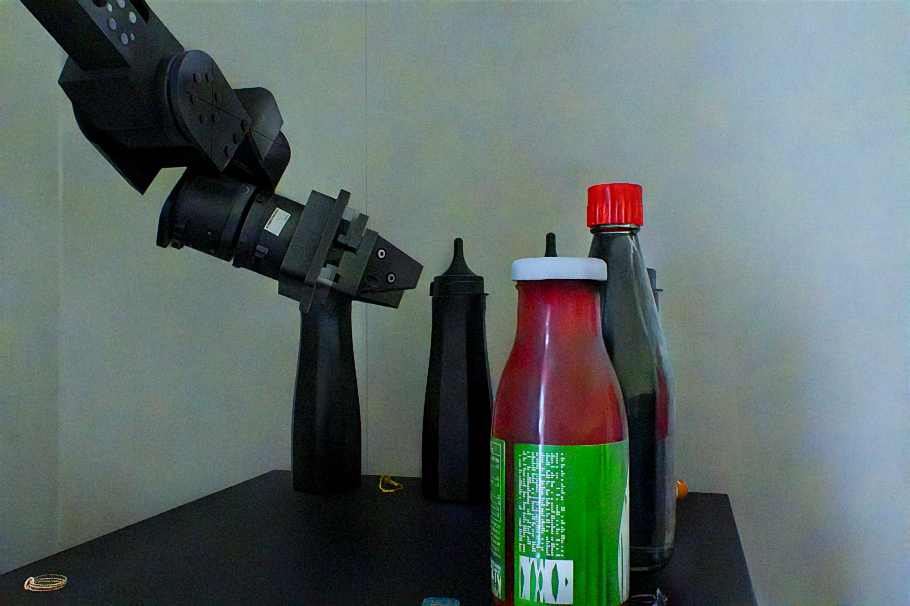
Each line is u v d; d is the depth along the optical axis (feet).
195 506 2.097
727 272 2.452
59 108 3.104
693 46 2.486
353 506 2.092
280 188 2.858
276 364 2.854
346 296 1.692
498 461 1.245
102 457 3.044
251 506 2.095
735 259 2.446
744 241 2.440
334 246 1.901
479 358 2.165
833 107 2.377
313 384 2.240
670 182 2.500
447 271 2.199
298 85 2.843
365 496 2.207
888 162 2.337
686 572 1.547
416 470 2.711
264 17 2.882
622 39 2.544
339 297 1.725
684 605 1.372
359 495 2.219
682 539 1.774
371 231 1.704
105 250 3.051
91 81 1.517
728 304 2.450
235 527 1.888
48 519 3.039
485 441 2.149
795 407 2.396
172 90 1.556
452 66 2.692
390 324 2.741
